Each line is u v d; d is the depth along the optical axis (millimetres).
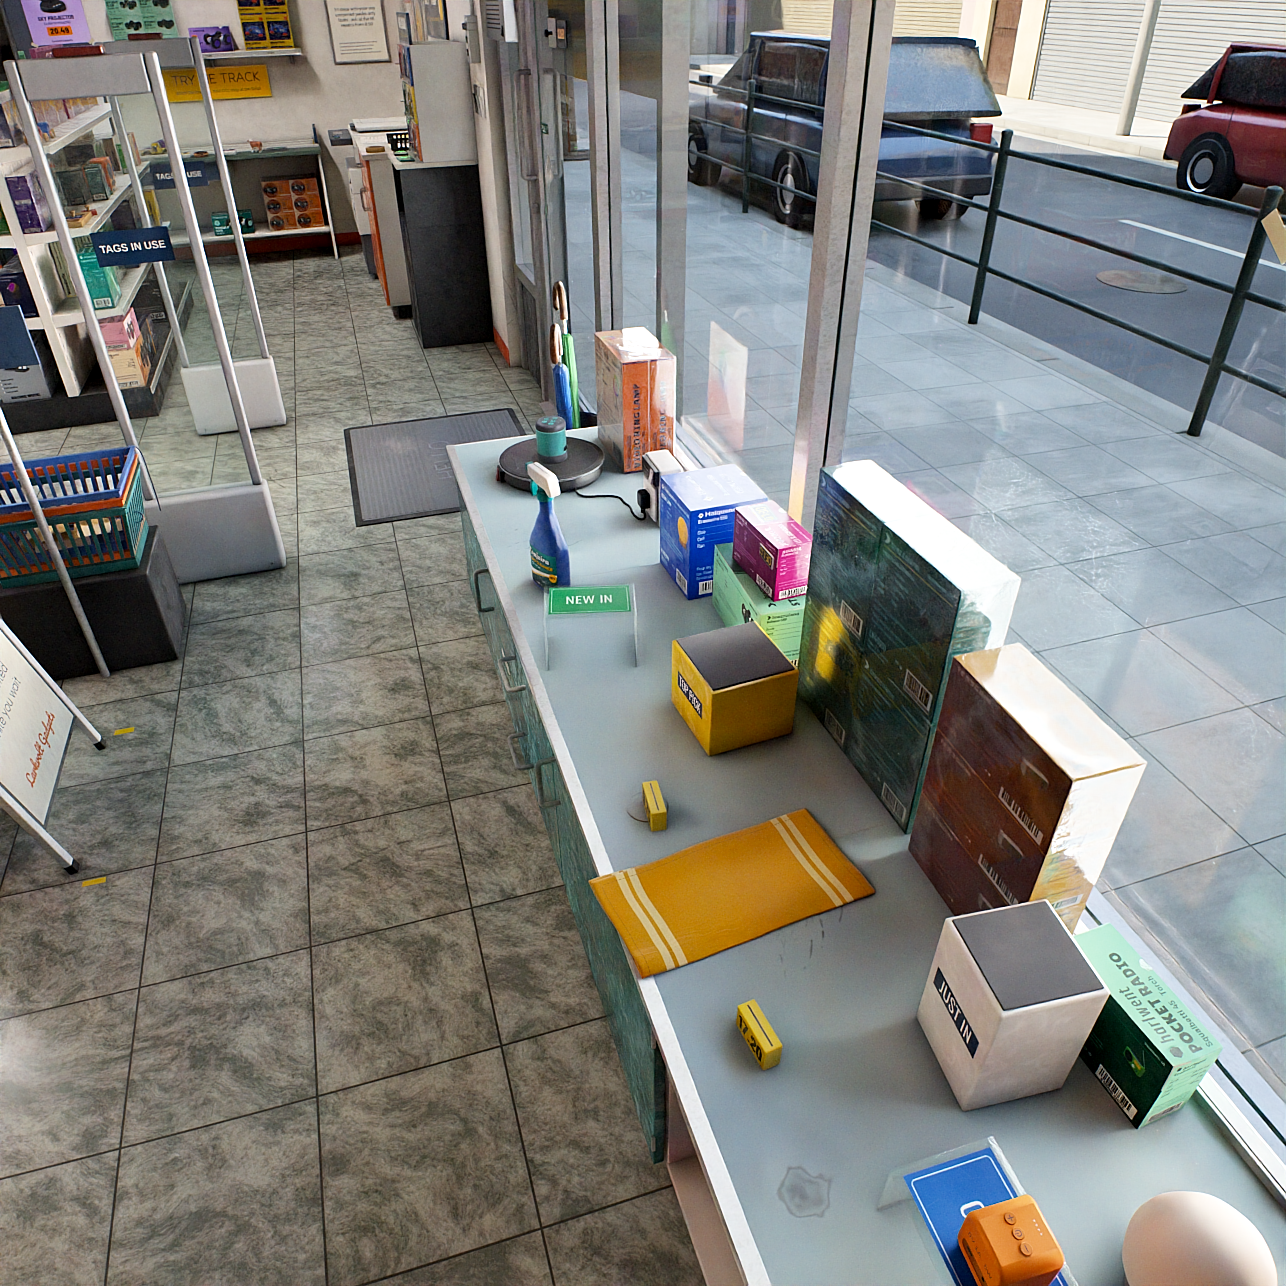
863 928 1261
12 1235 1426
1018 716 1071
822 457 1845
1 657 2070
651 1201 1483
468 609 2908
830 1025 1143
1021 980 965
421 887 2014
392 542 3260
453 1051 1700
